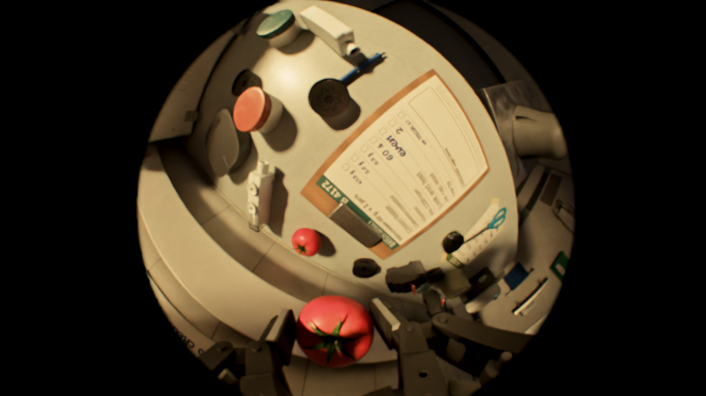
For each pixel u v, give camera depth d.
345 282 0.293
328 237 0.243
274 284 0.178
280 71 0.109
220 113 0.104
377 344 0.155
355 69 0.110
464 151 0.155
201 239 0.099
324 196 0.200
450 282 0.267
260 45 0.067
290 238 0.250
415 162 0.171
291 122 0.153
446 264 0.282
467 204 0.202
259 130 0.131
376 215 0.212
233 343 0.055
